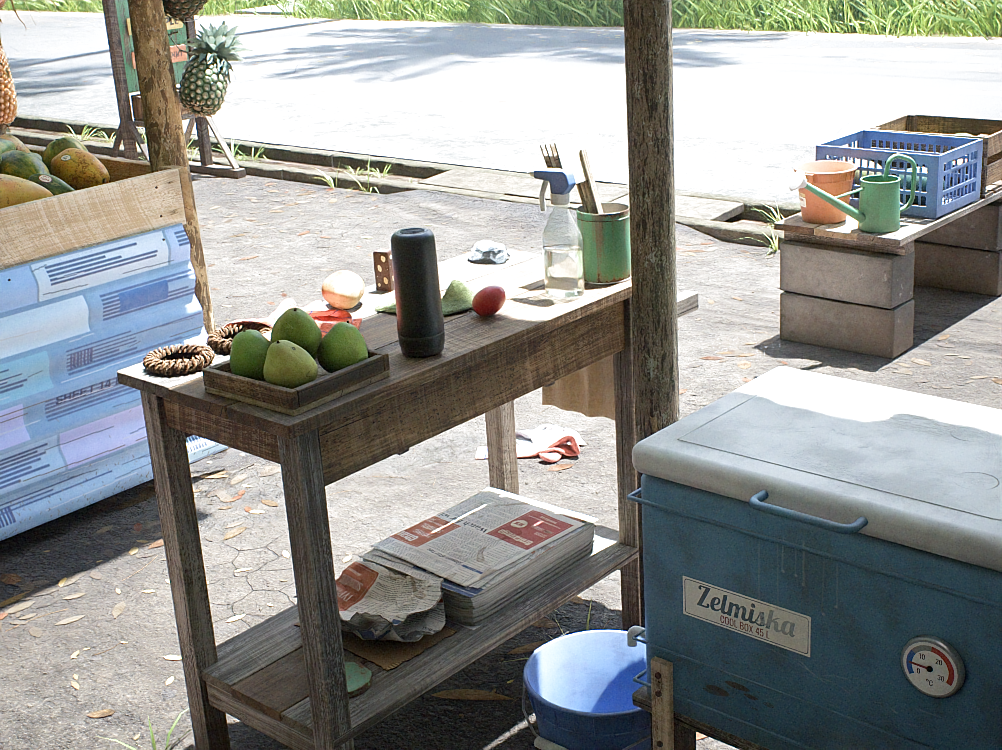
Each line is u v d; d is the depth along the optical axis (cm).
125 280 346.8
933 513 168.4
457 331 233.0
